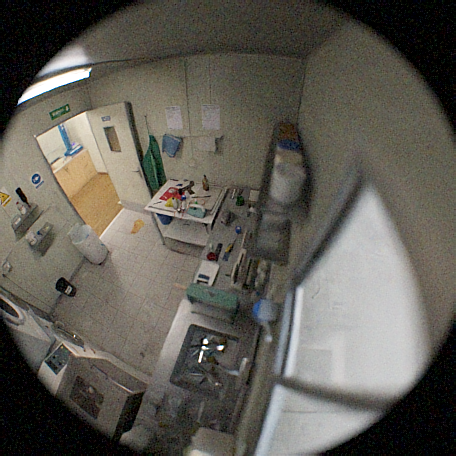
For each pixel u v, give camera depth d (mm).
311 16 265
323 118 579
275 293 1013
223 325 1165
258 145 1825
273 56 1082
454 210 78
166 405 666
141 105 1712
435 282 89
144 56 977
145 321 1863
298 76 1171
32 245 1322
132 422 706
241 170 2126
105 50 493
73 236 1987
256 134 1735
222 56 1184
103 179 4041
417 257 122
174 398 709
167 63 1294
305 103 1043
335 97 432
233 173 2188
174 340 1070
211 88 1456
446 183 88
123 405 656
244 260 1433
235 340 1251
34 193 1333
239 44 867
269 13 305
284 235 1004
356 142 301
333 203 418
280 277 993
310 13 247
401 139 158
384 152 203
